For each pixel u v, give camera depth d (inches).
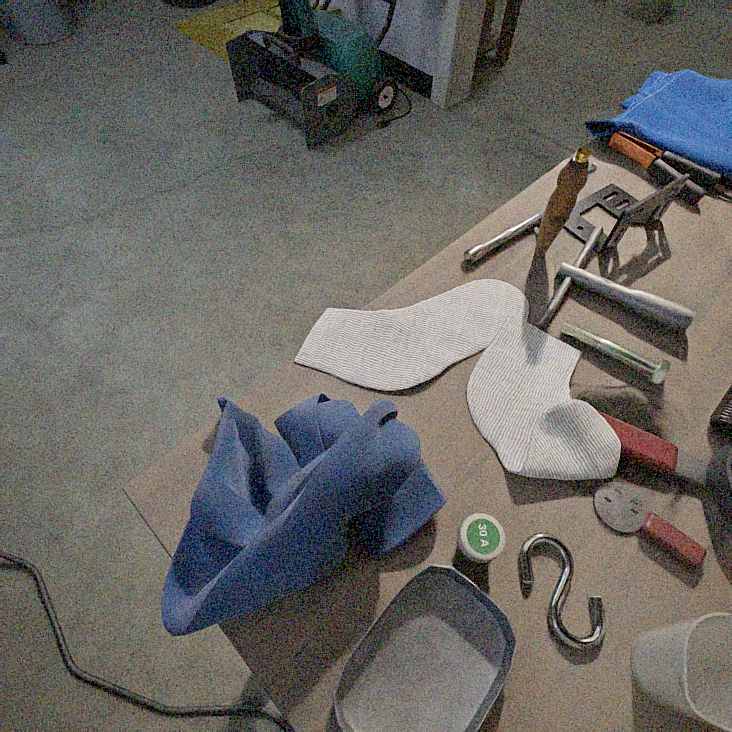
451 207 67.98
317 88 67.84
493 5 82.99
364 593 12.79
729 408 15.07
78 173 70.25
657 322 17.49
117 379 51.71
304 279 60.02
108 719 35.99
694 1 107.70
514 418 15.52
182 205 66.97
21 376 51.67
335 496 10.93
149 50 90.21
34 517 43.77
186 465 14.58
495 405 15.79
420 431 15.35
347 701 11.47
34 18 86.68
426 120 79.63
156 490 14.15
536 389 16.03
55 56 88.27
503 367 16.60
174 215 65.83
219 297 58.16
